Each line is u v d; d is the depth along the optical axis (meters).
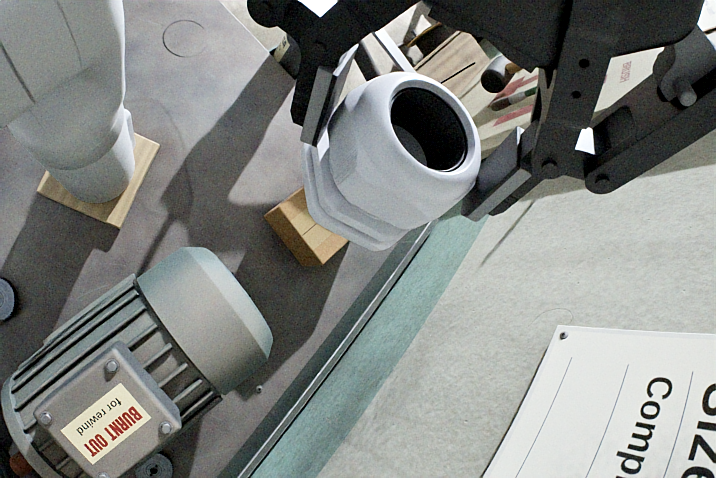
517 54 0.078
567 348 0.239
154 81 0.407
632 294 0.233
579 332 0.240
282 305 0.481
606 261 0.275
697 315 0.178
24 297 0.319
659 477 0.130
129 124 0.317
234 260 0.452
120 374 0.214
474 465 0.230
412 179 0.112
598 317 0.244
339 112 0.123
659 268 0.227
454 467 0.240
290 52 0.492
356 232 0.152
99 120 0.200
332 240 0.446
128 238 0.387
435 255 0.507
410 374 0.358
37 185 0.332
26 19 0.093
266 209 0.478
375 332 0.467
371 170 0.114
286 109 0.500
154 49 0.406
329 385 0.446
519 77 0.732
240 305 0.299
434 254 0.511
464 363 0.317
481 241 0.448
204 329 0.278
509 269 0.368
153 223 0.403
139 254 0.393
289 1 0.084
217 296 0.288
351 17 0.082
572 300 0.276
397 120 0.144
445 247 0.503
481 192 0.129
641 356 0.188
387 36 0.416
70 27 0.113
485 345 0.315
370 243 0.154
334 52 0.093
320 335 0.505
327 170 0.143
